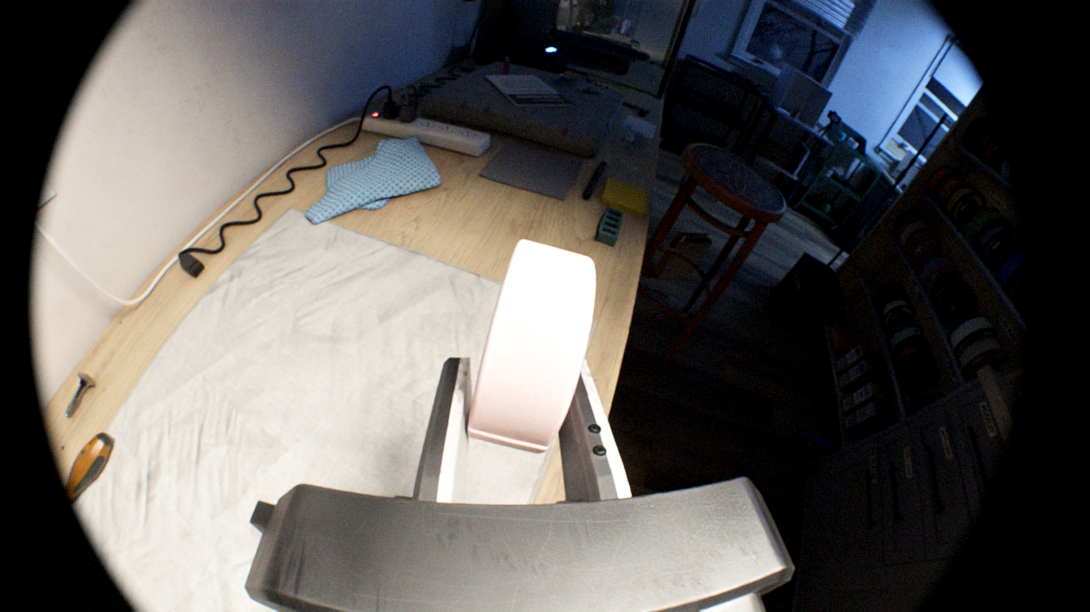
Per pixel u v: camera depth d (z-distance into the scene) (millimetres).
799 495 1021
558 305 88
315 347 328
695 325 1126
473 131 591
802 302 1466
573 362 85
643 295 1167
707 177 790
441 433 81
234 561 179
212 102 341
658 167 2356
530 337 85
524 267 93
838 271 1508
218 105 355
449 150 593
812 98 1954
